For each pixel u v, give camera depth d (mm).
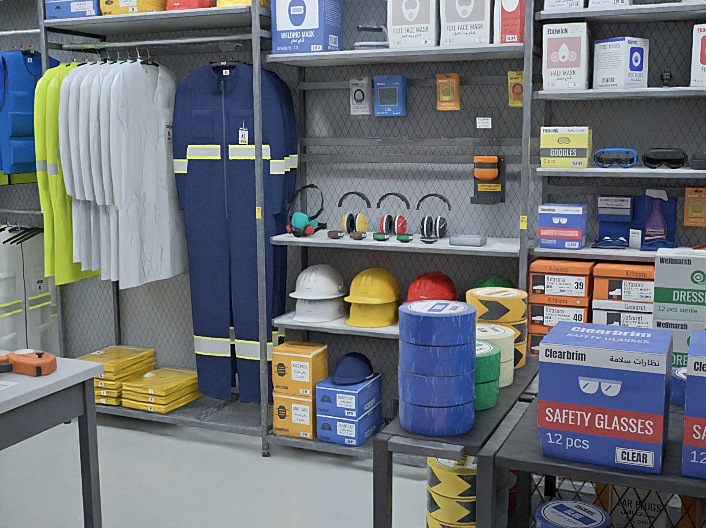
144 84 3890
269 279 3935
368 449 3916
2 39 4656
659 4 3052
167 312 4515
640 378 1138
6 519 3228
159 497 3414
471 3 3277
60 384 2129
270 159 3841
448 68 3716
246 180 3901
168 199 4106
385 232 3753
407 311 1294
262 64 4076
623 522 1596
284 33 3611
